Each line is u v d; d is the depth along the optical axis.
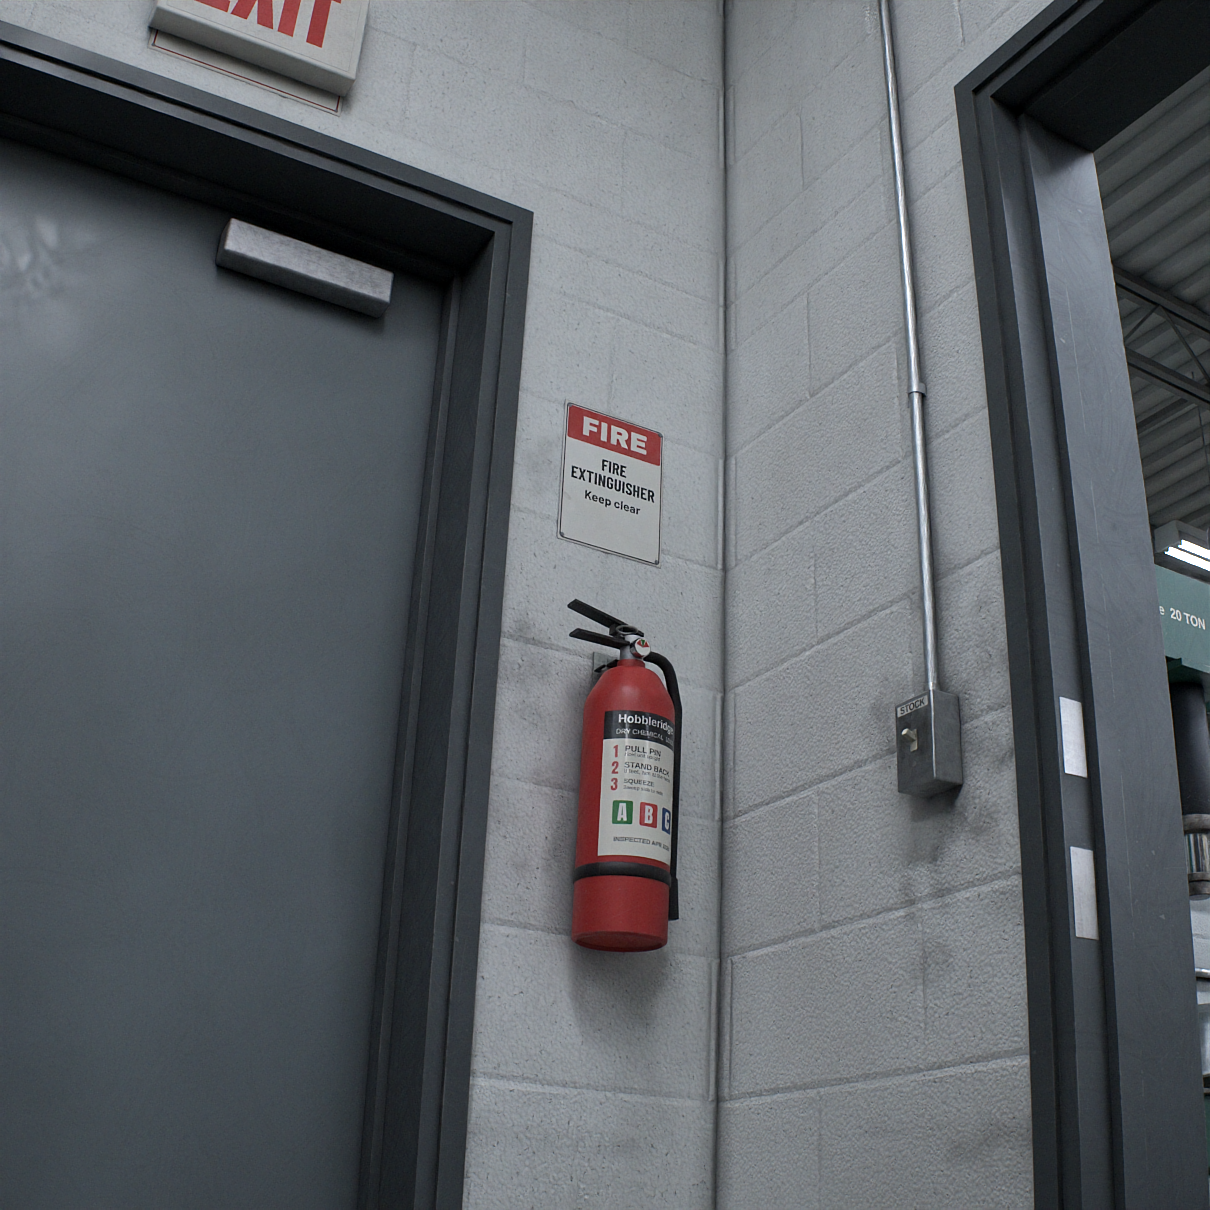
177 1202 1.786
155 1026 1.856
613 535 2.315
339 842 2.079
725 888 2.179
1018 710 1.723
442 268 2.483
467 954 1.934
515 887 2.018
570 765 2.132
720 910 2.173
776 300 2.477
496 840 2.030
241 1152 1.852
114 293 2.200
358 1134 1.939
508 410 2.284
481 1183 1.840
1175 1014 1.612
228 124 2.218
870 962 1.854
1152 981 1.611
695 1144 2.011
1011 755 1.731
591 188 2.561
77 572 2.021
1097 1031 1.542
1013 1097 1.581
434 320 2.487
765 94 2.694
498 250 2.399
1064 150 2.128
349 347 2.382
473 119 2.481
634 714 2.053
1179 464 6.846
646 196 2.622
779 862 2.080
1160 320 5.868
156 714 2.009
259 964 1.957
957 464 1.956
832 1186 1.798
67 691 1.956
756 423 2.436
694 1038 2.072
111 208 2.248
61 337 2.130
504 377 2.303
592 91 2.652
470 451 2.249
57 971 1.818
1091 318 2.001
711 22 2.901
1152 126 4.855
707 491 2.446
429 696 2.147
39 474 2.041
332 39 2.315
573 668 2.193
